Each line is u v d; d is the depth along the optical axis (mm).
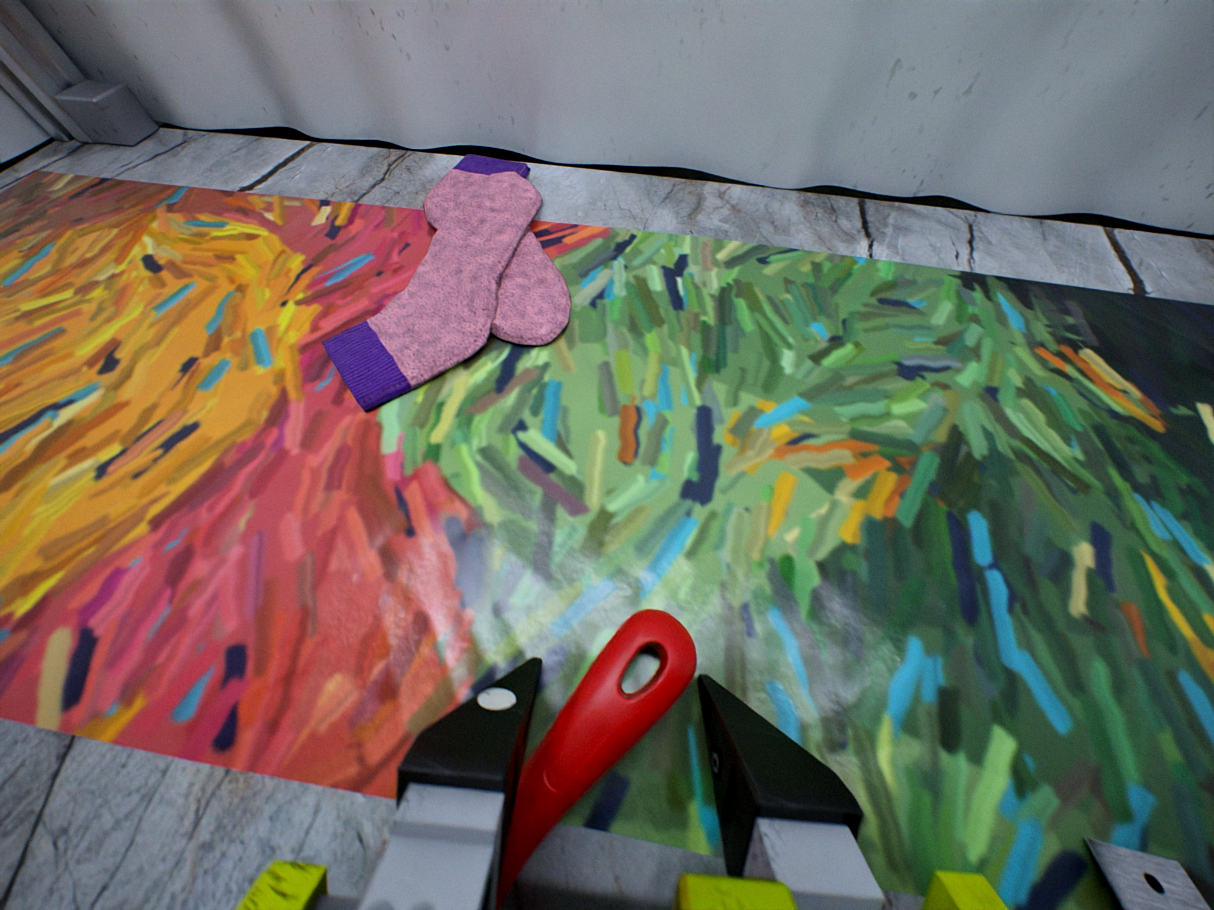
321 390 229
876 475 209
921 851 136
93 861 131
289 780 143
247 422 217
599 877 132
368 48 313
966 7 253
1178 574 186
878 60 281
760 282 284
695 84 311
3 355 237
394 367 228
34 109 344
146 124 370
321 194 330
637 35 288
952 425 226
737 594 178
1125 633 173
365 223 309
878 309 273
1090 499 205
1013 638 171
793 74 287
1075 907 130
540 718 153
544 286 265
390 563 181
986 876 133
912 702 159
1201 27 238
